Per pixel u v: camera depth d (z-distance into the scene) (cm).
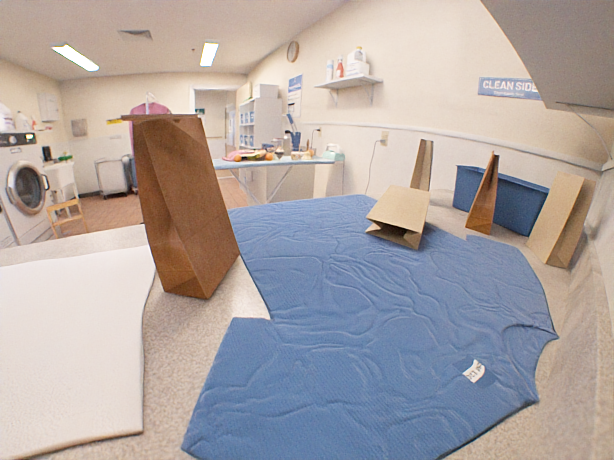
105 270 30.9
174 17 157.6
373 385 19.6
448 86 105.1
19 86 151.7
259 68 363.3
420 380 19.9
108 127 326.3
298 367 21.4
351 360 22.6
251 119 306.2
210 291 29.8
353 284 35.5
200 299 29.7
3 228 86.5
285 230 52.2
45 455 7.7
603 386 8.0
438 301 31.9
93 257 33.4
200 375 19.1
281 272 37.2
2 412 8.3
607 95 30.6
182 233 25.5
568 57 25.4
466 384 18.7
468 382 18.8
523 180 76.4
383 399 18.1
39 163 128.7
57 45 133.2
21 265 26.0
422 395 18.2
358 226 57.2
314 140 239.6
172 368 19.0
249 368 20.6
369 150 172.4
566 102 46.1
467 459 12.0
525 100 72.8
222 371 19.6
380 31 132.8
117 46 188.3
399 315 29.3
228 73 413.1
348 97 180.6
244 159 160.6
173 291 29.3
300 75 241.7
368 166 176.8
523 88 71.6
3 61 119.7
